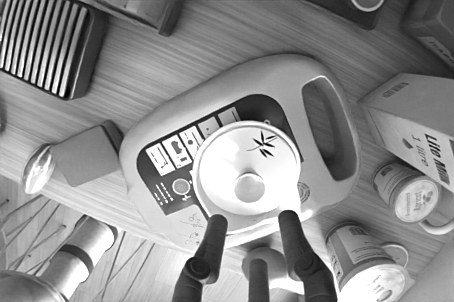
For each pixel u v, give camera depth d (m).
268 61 0.236
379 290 0.273
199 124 0.256
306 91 0.301
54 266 0.591
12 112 0.333
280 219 0.152
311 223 0.367
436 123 0.174
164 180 0.281
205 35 0.286
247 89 0.241
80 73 0.272
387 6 0.260
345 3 0.261
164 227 0.304
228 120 0.253
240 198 0.190
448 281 0.349
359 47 0.279
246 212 0.222
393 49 0.276
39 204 1.495
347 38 0.276
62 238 1.581
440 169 0.190
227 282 1.617
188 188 0.283
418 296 0.396
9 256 1.706
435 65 0.277
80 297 1.792
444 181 0.193
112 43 0.294
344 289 0.274
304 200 0.281
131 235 1.525
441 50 0.245
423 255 0.380
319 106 0.306
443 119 0.171
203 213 0.294
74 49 0.255
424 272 0.409
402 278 0.266
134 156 0.273
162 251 1.555
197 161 0.207
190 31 0.285
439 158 0.183
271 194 0.211
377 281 0.268
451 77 0.280
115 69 0.305
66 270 0.594
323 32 0.276
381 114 0.249
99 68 0.305
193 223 0.300
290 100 0.242
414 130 0.200
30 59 0.260
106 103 0.321
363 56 0.282
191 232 0.305
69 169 0.323
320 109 0.307
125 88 0.313
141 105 0.319
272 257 0.344
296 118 0.248
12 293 0.348
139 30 0.287
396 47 0.275
